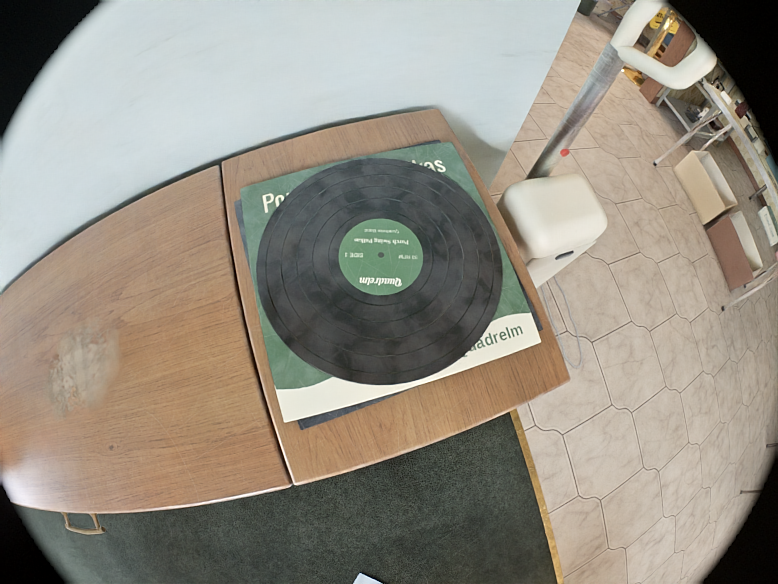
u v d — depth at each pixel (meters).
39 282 0.385
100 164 0.356
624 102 1.600
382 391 0.365
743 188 1.603
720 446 1.013
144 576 0.787
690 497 0.947
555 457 1.015
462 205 0.430
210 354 0.376
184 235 0.416
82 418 0.336
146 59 0.252
